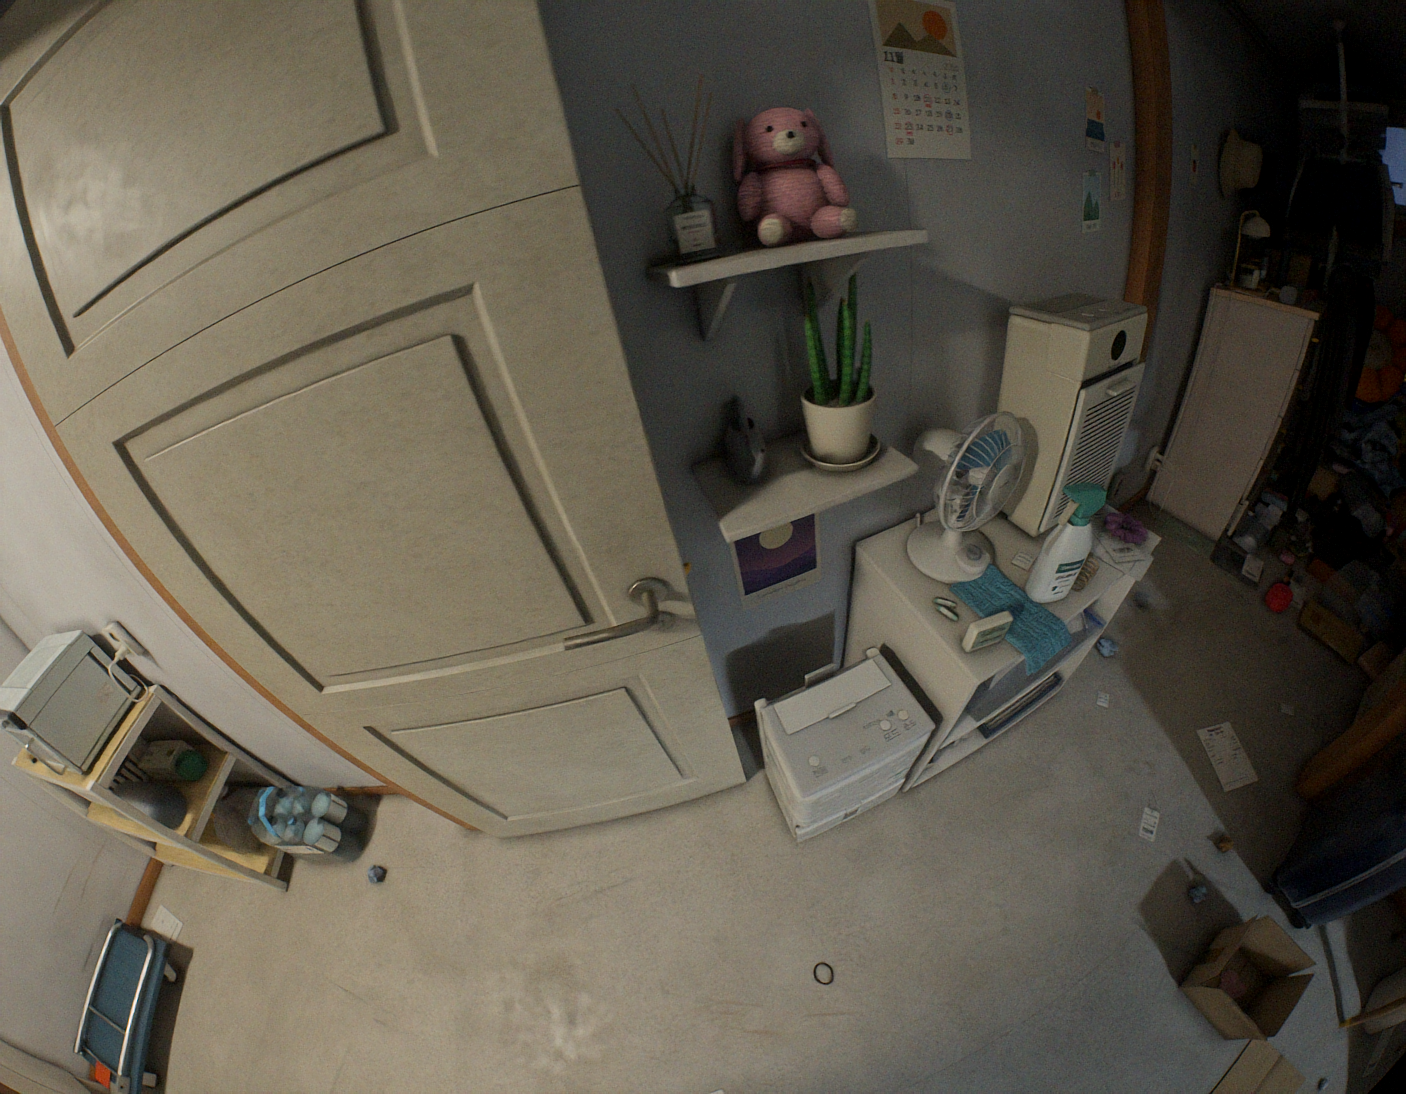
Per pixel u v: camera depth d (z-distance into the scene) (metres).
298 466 0.363
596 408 0.415
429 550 0.442
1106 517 0.668
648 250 0.544
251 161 0.240
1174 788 0.502
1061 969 0.309
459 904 0.705
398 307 0.329
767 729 0.699
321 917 0.592
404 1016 0.398
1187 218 0.770
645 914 0.687
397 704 0.544
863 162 0.548
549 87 0.284
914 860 0.671
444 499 0.420
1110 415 0.592
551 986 0.524
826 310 0.639
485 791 0.731
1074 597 0.572
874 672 0.723
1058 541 0.538
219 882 0.579
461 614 0.492
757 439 0.593
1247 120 0.669
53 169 0.148
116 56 0.137
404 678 0.527
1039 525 0.696
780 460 0.653
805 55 0.464
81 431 0.257
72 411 0.245
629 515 0.478
